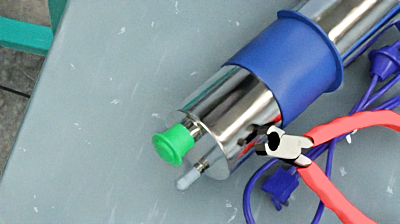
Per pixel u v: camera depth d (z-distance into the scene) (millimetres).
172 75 591
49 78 582
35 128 573
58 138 573
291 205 579
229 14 606
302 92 534
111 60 589
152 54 593
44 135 572
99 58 589
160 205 570
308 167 525
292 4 613
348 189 586
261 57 529
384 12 567
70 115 577
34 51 1270
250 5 609
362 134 596
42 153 570
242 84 520
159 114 584
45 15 1481
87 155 572
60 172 568
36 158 568
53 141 572
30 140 571
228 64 537
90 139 575
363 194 586
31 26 1257
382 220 583
